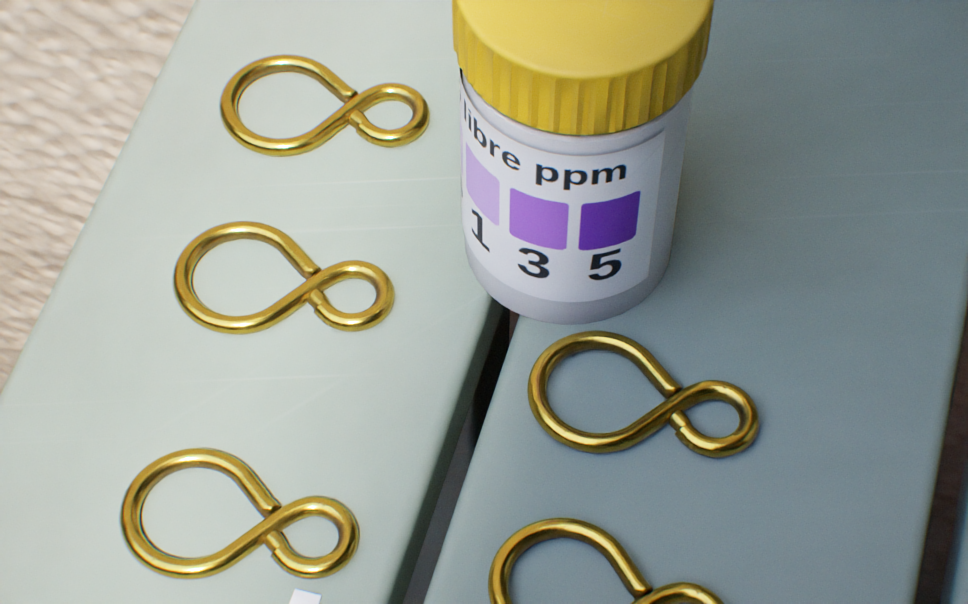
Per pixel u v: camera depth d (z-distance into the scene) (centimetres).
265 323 38.5
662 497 36.6
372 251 39.8
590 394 37.9
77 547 36.1
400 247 39.8
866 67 42.5
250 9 43.5
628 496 36.6
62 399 37.8
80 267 39.6
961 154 41.2
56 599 35.5
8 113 72.9
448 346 38.5
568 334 38.7
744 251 39.8
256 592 35.6
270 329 38.7
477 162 36.0
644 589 35.2
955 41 42.9
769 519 36.4
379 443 37.3
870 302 39.1
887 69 42.5
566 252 36.6
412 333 38.7
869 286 39.3
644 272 38.1
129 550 35.7
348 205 40.4
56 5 66.7
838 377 38.1
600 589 35.6
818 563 35.9
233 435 37.4
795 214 40.3
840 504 36.5
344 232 40.0
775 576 35.7
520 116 33.7
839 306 39.0
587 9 33.1
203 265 39.6
